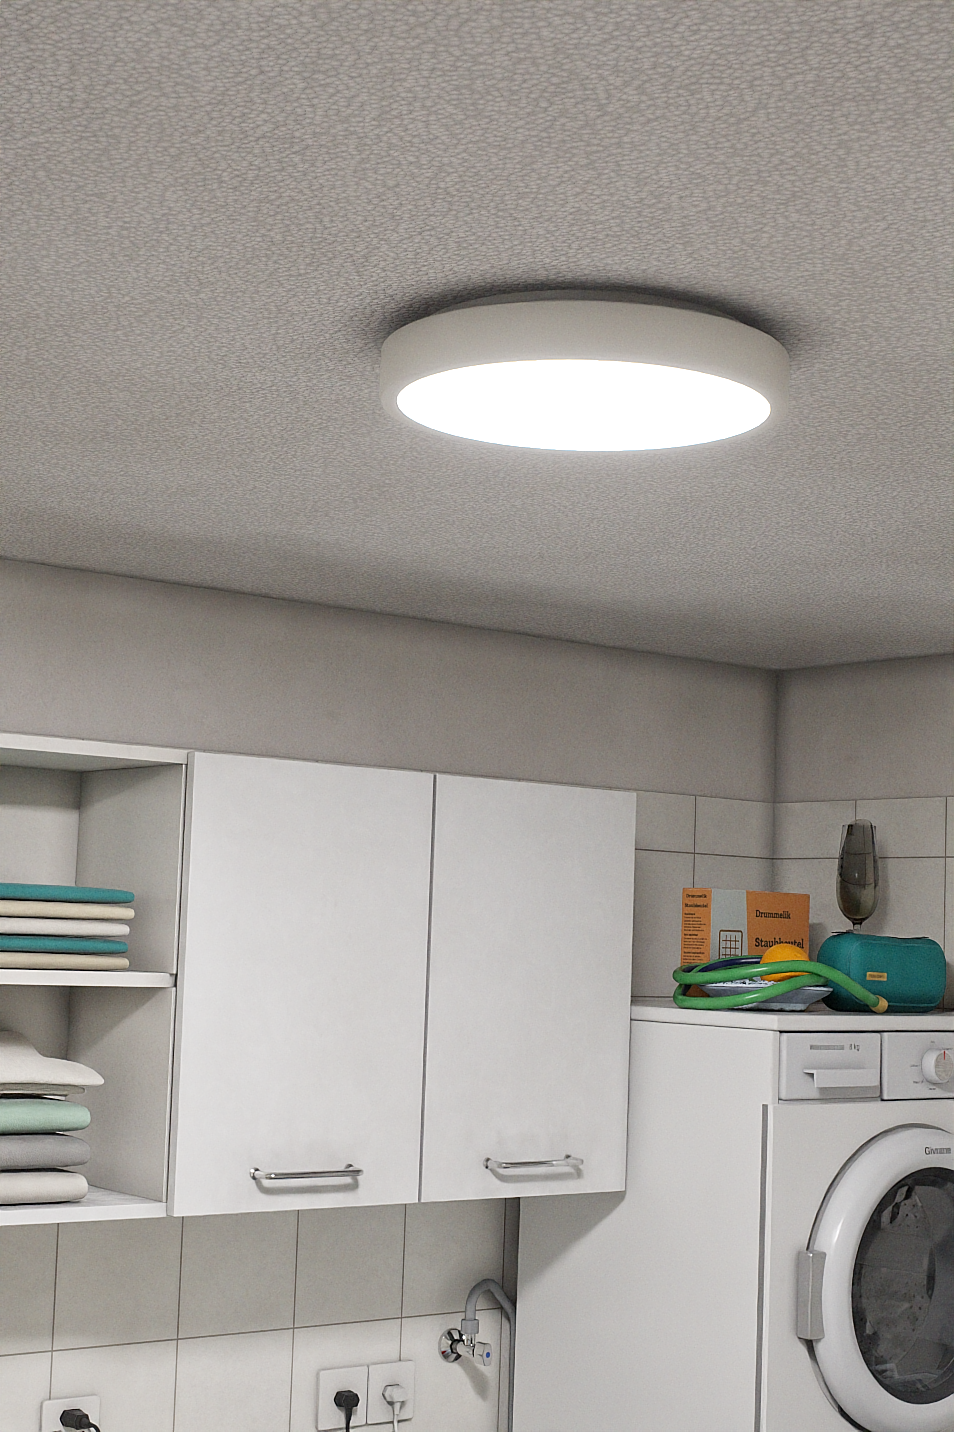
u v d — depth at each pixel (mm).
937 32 1187
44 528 2786
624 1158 3250
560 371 1695
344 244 1594
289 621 3324
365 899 2985
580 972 3217
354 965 2968
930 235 1526
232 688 3254
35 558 3019
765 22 1183
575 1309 3346
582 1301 3335
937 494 2389
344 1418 3288
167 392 2055
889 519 2537
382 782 3014
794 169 1407
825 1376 3081
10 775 3000
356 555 2907
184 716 3200
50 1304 3009
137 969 2894
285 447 2272
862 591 3052
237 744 3254
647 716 3771
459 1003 3075
